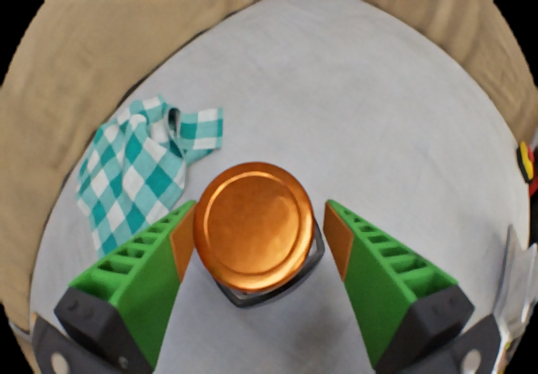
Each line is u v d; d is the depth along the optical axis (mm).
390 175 221
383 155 231
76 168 261
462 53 289
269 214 107
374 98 263
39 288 182
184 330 178
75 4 95
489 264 163
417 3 291
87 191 218
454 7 197
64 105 196
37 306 165
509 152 222
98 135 249
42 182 201
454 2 182
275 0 396
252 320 180
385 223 203
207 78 293
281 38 322
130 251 66
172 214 97
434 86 276
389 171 223
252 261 99
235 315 183
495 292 143
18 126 104
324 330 173
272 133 248
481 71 258
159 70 318
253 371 162
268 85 277
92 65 209
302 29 332
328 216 113
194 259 203
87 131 267
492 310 132
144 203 217
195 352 170
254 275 97
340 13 363
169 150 237
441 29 296
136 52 271
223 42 329
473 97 274
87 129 265
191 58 319
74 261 204
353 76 279
